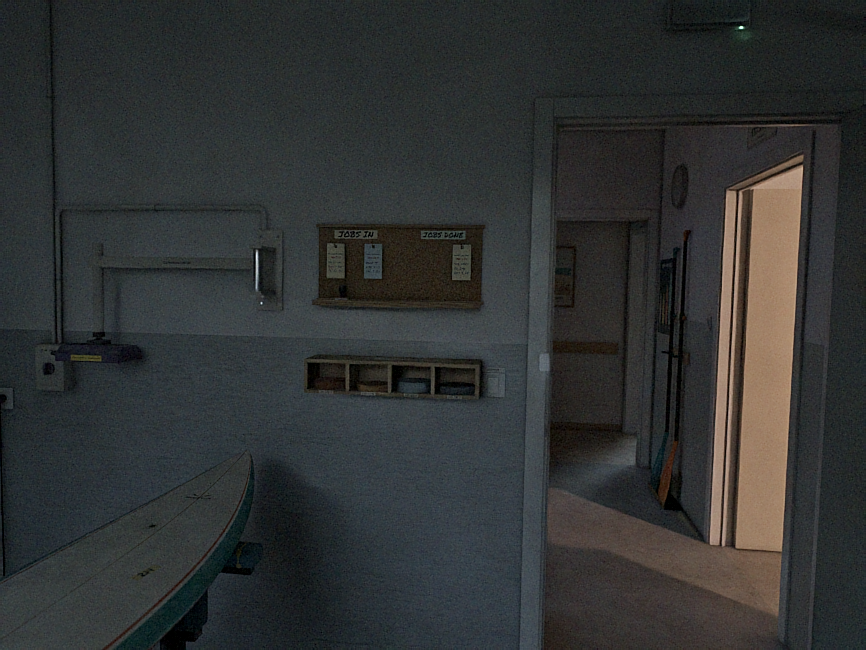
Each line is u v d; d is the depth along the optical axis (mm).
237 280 2344
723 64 2073
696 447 3977
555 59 2144
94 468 2469
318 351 2318
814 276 2485
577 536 3762
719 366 3605
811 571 2445
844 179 2001
